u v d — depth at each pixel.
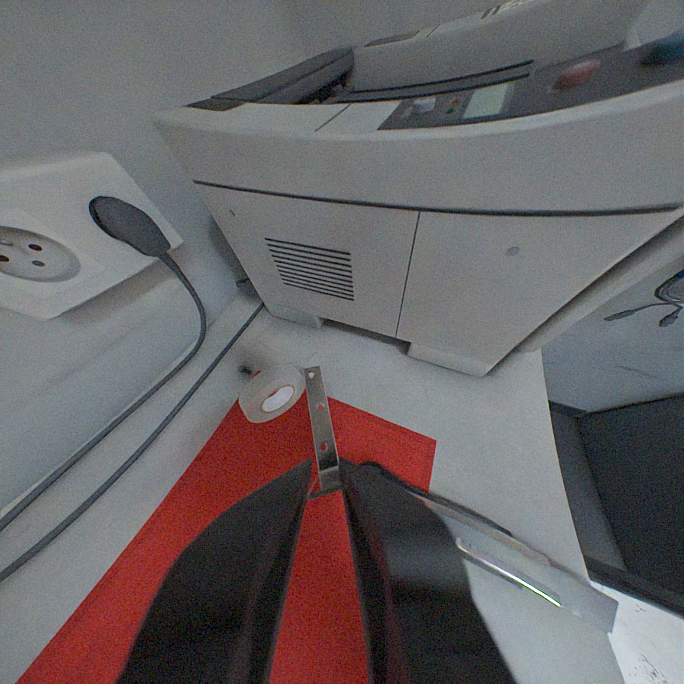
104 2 0.244
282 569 0.080
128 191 0.235
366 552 0.084
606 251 0.128
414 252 0.168
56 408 0.264
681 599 0.522
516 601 0.175
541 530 0.193
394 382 0.276
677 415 0.747
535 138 0.106
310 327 0.342
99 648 0.186
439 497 0.207
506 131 0.107
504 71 0.262
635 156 0.104
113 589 0.200
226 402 0.281
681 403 0.747
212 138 0.166
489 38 0.273
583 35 0.260
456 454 0.225
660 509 0.738
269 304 0.330
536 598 0.176
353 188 0.150
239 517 0.065
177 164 0.298
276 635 0.072
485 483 0.211
